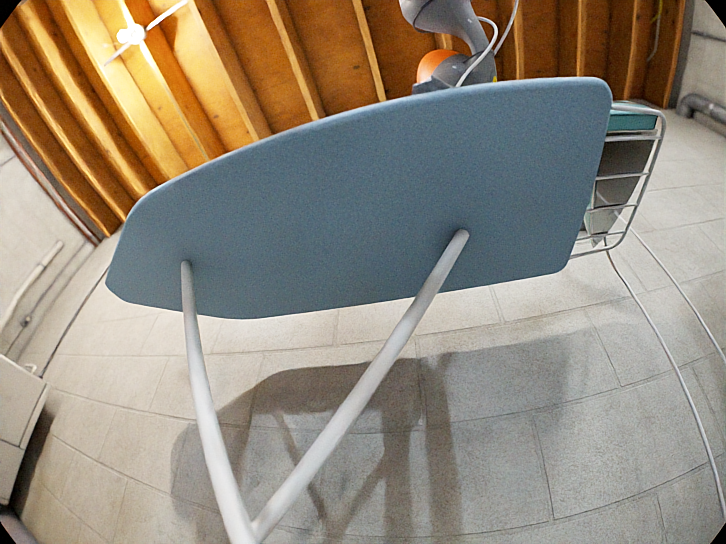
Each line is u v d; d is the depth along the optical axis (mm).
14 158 1204
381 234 430
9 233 1214
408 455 441
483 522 327
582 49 982
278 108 1568
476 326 580
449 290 533
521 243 434
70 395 771
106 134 1431
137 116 1361
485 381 493
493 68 389
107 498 457
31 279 1361
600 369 425
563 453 357
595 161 307
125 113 1275
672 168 717
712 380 298
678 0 574
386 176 354
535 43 1167
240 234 433
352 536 361
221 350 732
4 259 1169
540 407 425
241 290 548
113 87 1143
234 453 513
